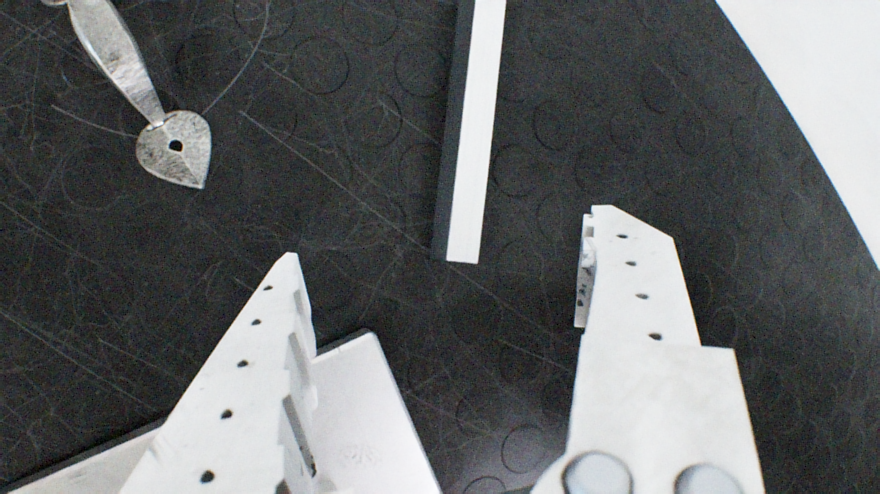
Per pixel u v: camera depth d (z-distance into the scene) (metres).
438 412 0.239
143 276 0.197
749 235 0.301
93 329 0.191
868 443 0.359
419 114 0.232
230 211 0.207
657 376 0.056
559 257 0.257
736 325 0.300
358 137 0.223
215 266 0.206
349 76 0.221
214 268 0.206
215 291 0.206
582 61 0.259
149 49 0.195
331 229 0.221
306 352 0.093
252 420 0.068
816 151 0.346
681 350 0.058
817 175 0.323
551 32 0.253
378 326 0.229
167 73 0.197
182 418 0.068
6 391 0.180
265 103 0.210
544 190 0.253
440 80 0.235
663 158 0.277
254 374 0.075
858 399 0.350
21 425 0.182
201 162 0.201
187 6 0.199
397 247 0.230
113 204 0.193
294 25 0.213
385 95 0.227
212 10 0.202
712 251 0.291
